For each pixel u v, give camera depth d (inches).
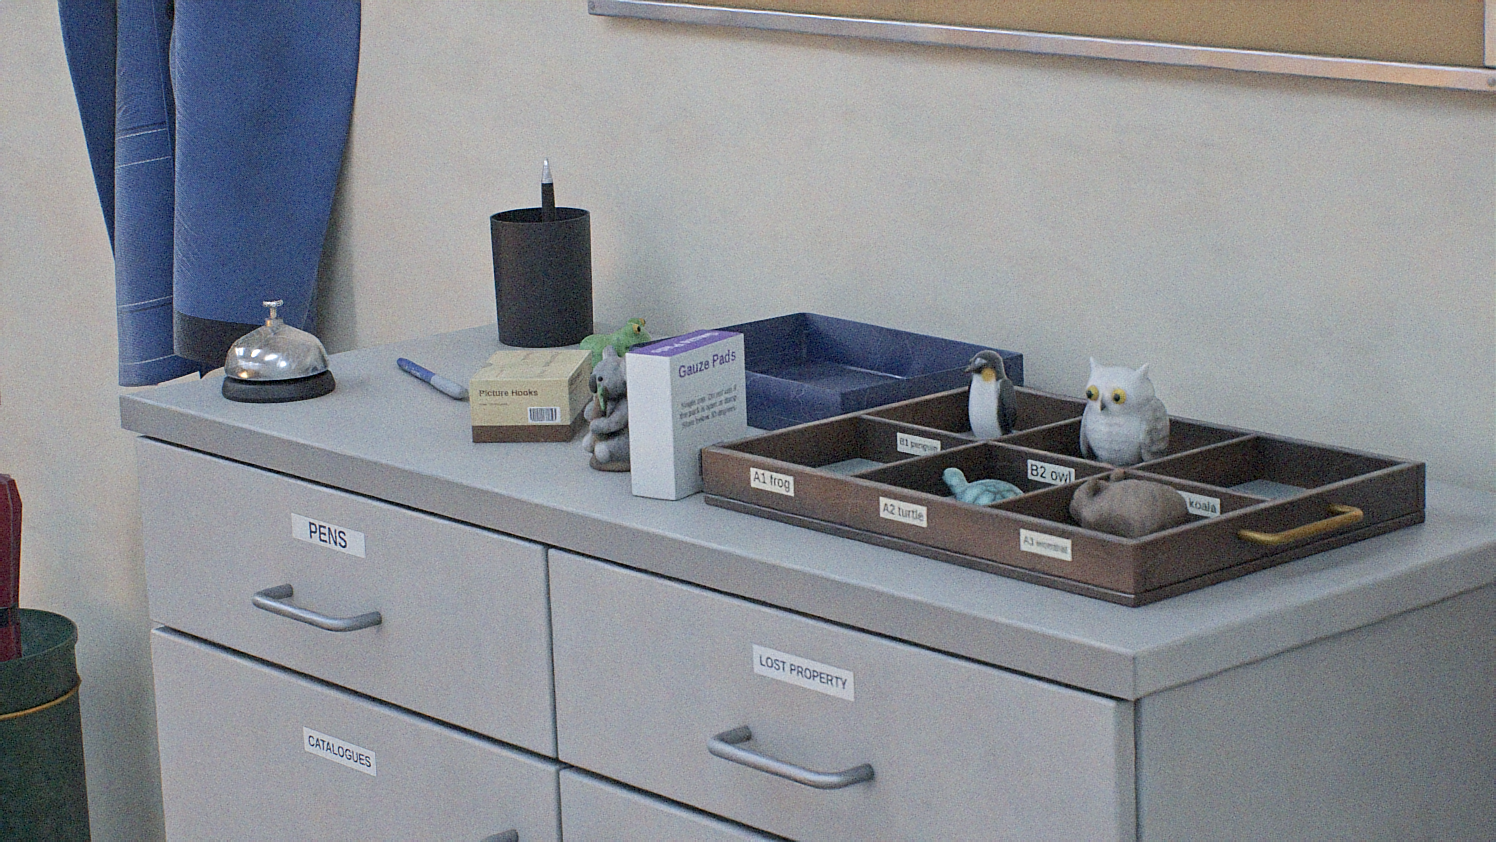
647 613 87.63
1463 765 83.96
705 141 109.18
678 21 108.10
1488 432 88.11
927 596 79.98
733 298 109.45
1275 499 81.50
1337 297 91.06
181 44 121.94
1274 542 79.60
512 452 95.76
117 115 126.03
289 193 123.59
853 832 83.05
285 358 103.24
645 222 112.11
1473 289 87.70
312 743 100.54
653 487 89.93
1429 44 86.84
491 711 93.51
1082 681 76.25
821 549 84.42
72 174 138.83
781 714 84.33
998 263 100.30
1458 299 88.11
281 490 99.51
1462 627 83.18
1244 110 92.36
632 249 112.85
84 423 141.49
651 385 89.31
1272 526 81.00
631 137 111.91
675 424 89.31
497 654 92.85
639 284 112.88
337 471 97.05
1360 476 83.24
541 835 92.75
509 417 96.75
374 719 97.89
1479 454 88.44
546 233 108.91
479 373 97.46
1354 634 80.53
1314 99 90.51
